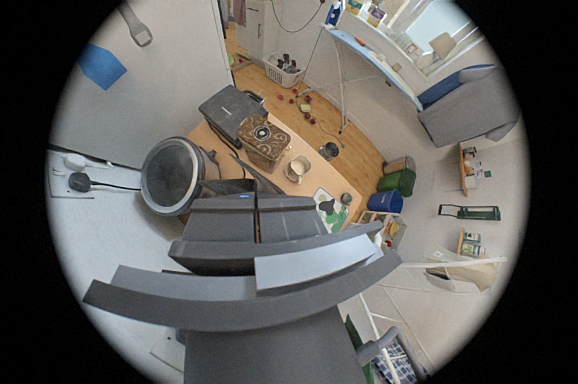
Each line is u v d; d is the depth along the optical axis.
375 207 1.219
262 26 0.790
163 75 0.192
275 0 0.561
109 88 0.094
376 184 1.461
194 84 0.299
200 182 0.148
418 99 0.658
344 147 1.435
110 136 0.151
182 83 0.260
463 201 0.487
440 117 0.555
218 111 0.353
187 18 0.121
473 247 0.268
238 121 0.361
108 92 0.096
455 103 0.394
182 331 0.080
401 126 1.051
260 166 0.418
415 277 0.530
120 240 0.119
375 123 1.294
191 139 0.408
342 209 0.484
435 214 0.686
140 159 0.285
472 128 0.367
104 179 0.147
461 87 0.296
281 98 1.352
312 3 0.545
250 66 1.388
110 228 0.111
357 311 0.598
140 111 0.199
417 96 0.666
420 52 0.468
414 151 1.116
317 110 1.449
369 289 0.770
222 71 0.347
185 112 0.353
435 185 0.822
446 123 0.532
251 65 1.395
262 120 0.268
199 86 0.322
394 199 1.188
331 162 1.361
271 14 0.693
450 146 0.702
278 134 0.270
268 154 0.258
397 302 0.502
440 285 0.276
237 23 0.942
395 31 0.472
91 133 0.099
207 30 0.182
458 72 0.291
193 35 0.168
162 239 0.227
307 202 0.050
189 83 0.281
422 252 0.610
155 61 0.147
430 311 0.289
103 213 0.111
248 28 0.863
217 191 0.151
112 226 0.118
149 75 0.160
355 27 0.581
